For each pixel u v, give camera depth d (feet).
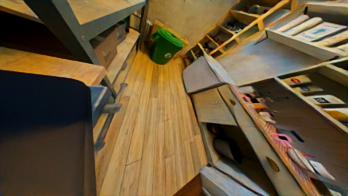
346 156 1.783
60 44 0.842
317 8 2.348
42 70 0.444
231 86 2.990
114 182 1.711
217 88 3.567
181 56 8.548
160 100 3.658
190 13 4.755
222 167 2.731
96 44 1.089
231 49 4.832
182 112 3.943
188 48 7.523
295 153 1.727
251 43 4.077
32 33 0.765
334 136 1.933
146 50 5.583
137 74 3.847
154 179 2.057
